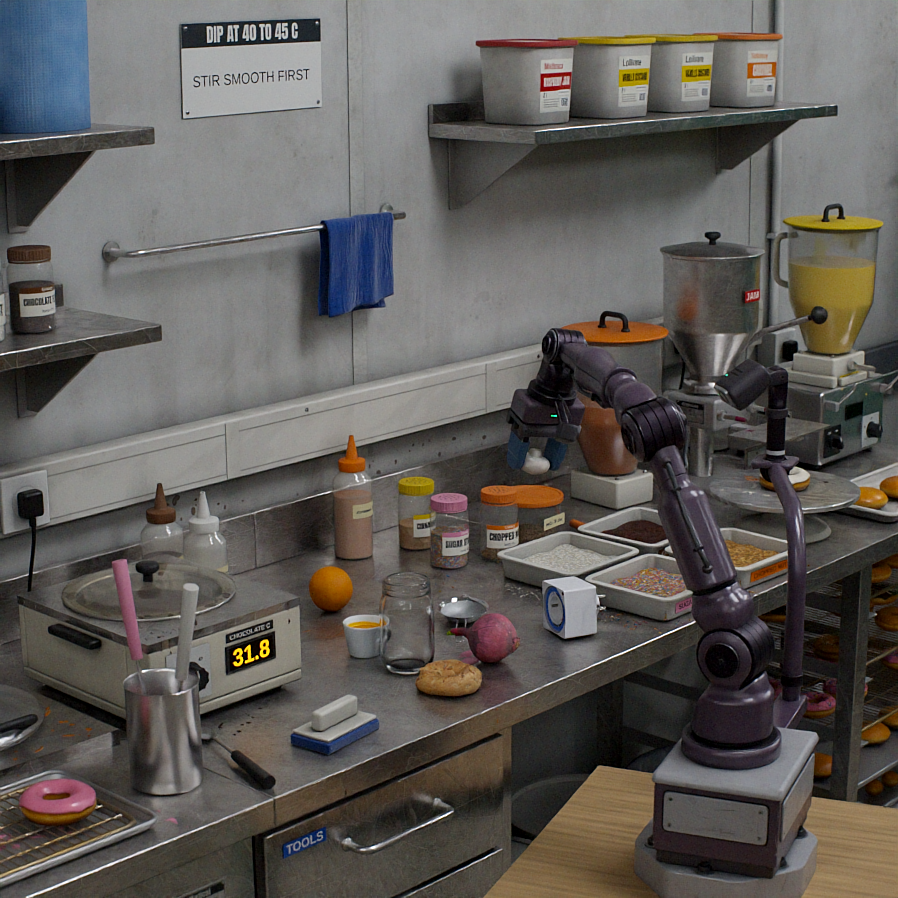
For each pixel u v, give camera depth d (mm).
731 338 3558
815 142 4279
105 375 2907
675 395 3650
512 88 3262
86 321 2682
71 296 2835
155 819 2194
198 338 3033
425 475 3458
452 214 3424
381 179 3277
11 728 2334
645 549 3166
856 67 4363
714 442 4007
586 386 2537
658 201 3873
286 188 3119
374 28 3205
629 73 3404
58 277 2811
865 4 4352
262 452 3114
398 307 3361
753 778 2332
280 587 3086
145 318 2947
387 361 3363
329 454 3294
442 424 3428
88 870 2093
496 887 2429
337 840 2431
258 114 3047
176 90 2915
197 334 3030
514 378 3555
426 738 2479
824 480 3384
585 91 3423
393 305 3351
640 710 4125
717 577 2348
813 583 3151
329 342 3250
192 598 2216
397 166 3301
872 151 4473
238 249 3064
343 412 3238
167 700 2262
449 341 3474
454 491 3524
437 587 3080
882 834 2554
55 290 2796
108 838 2142
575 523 3373
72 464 2831
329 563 3210
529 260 3603
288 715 2548
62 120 2533
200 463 3019
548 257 3643
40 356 2509
